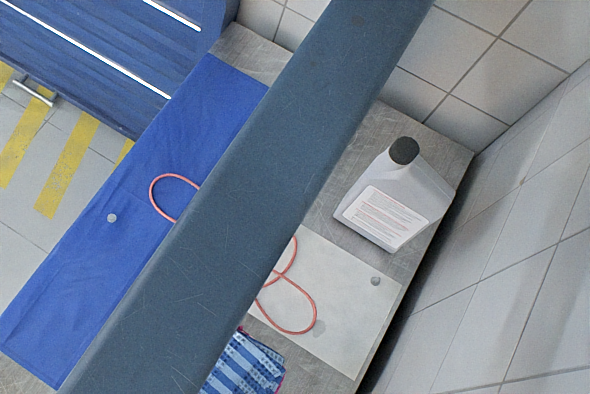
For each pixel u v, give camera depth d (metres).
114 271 1.058
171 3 1.389
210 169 1.146
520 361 0.620
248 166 0.491
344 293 1.062
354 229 1.102
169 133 1.173
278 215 0.475
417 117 1.302
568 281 0.623
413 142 0.884
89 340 1.009
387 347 1.088
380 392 0.979
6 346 0.999
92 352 0.429
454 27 1.069
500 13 0.997
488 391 0.646
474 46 1.077
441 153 1.184
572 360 0.537
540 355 0.591
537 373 0.578
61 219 1.930
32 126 2.058
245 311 0.450
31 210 1.937
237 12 1.359
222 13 1.271
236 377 0.947
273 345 1.021
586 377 0.504
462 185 1.260
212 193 0.480
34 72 2.098
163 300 0.444
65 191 1.968
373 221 1.043
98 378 0.420
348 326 1.039
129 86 1.788
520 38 1.012
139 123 1.949
